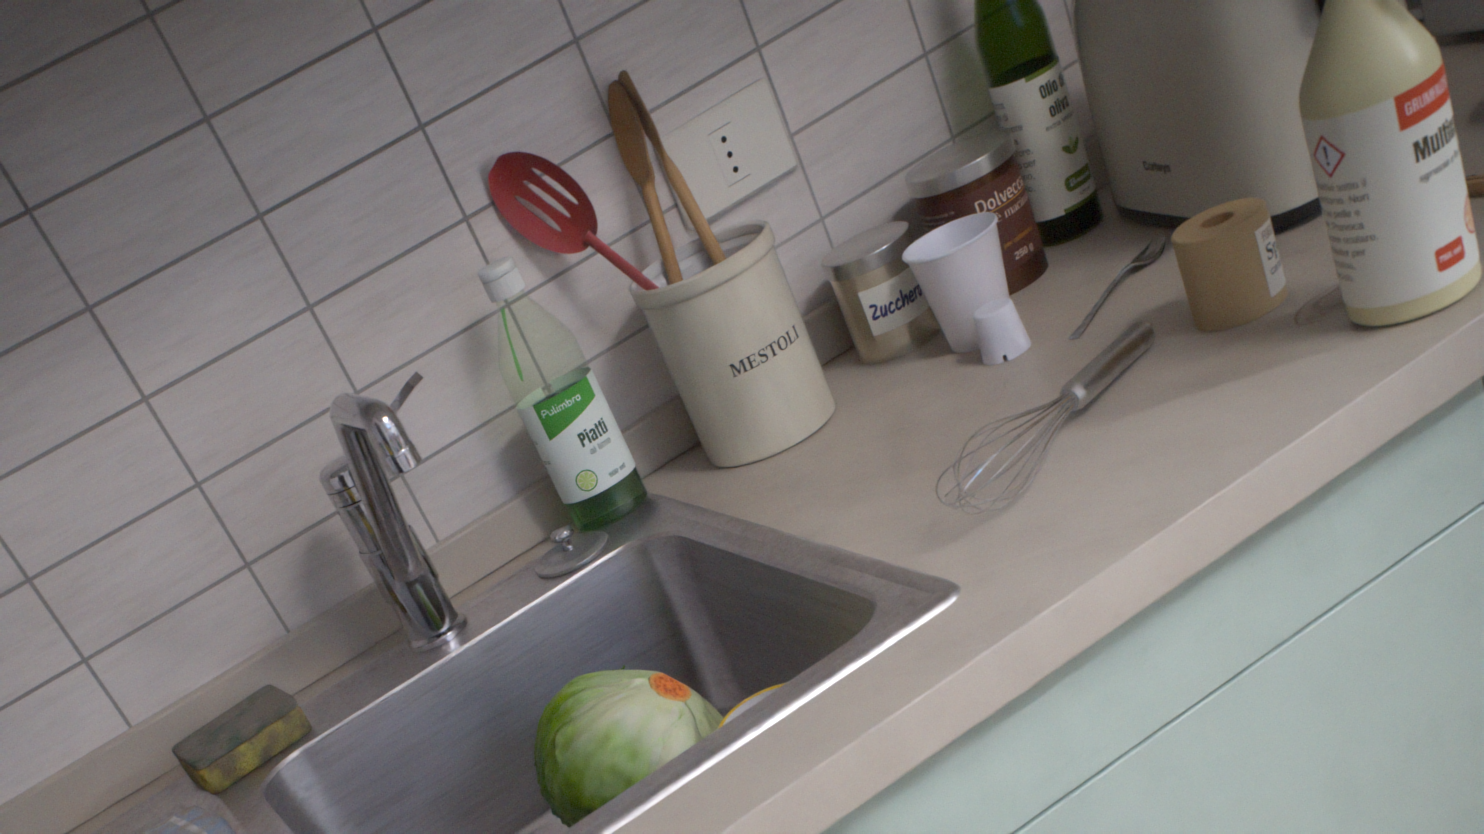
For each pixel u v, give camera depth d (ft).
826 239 5.238
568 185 4.720
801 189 5.159
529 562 4.970
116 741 4.715
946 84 5.264
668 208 5.002
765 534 4.348
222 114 4.444
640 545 4.727
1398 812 4.154
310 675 4.882
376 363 4.773
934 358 4.920
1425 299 3.758
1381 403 3.641
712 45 4.927
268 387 4.671
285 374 4.680
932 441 4.417
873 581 3.865
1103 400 4.165
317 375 4.716
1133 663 3.690
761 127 5.022
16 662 4.599
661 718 4.041
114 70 4.318
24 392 4.428
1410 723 4.086
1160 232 4.964
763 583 4.313
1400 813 4.158
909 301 4.993
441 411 4.886
